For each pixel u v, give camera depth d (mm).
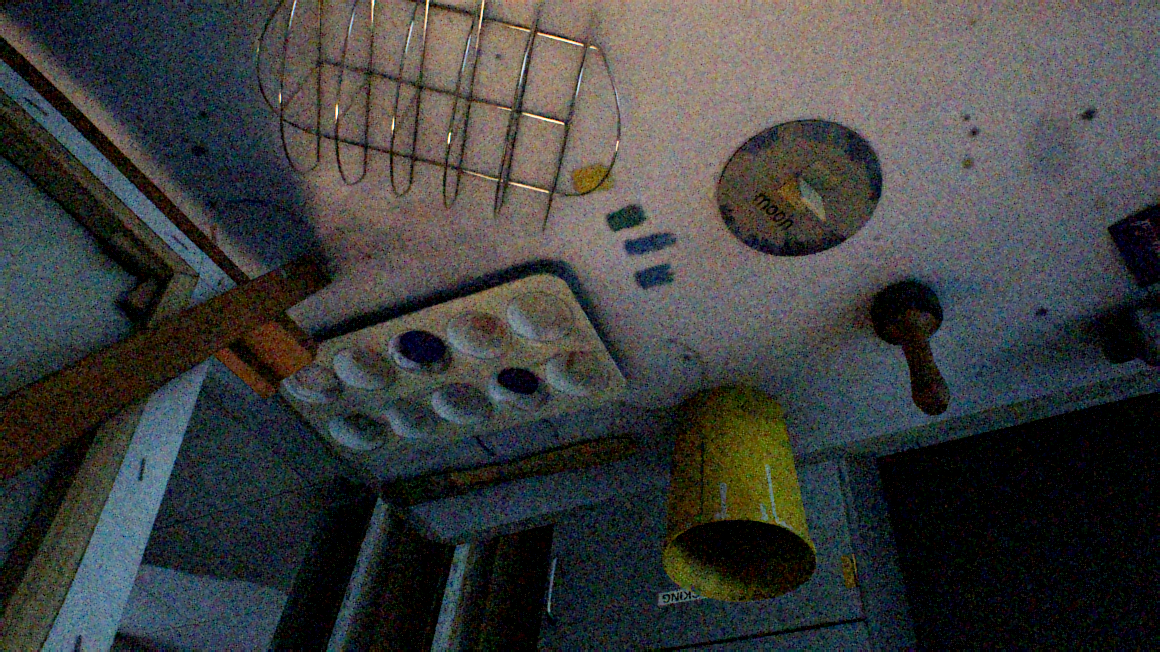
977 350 489
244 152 445
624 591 1254
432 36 390
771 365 514
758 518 443
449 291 499
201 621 2509
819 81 386
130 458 289
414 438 578
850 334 490
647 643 1170
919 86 382
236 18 393
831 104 393
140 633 2620
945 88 382
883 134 401
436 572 1701
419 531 686
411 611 1595
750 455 482
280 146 440
